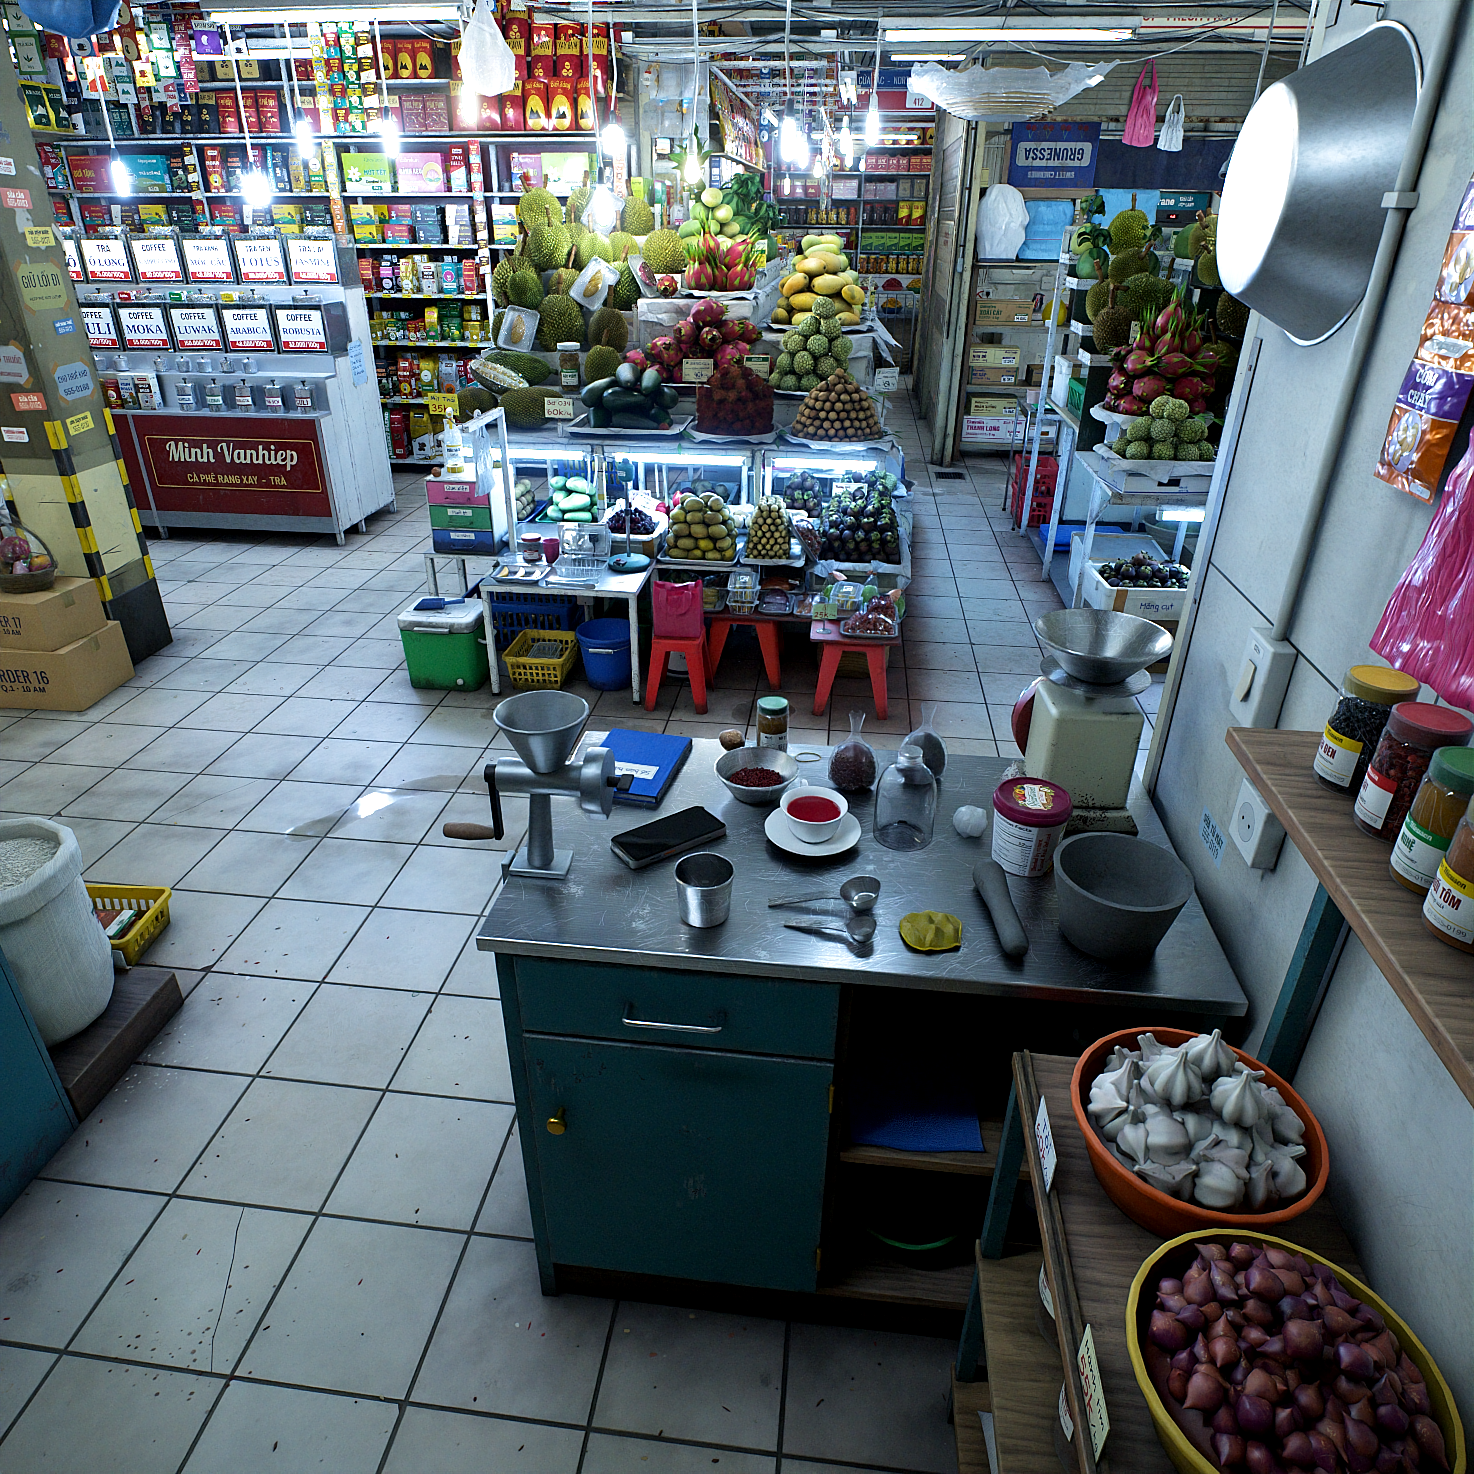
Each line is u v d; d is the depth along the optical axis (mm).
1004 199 6629
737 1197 1499
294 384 5248
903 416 9209
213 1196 1876
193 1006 2326
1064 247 5064
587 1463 1478
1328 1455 695
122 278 5463
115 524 3909
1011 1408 1165
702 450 3999
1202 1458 715
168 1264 1752
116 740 3489
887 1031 1668
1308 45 5392
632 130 6170
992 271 9864
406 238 6341
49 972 1978
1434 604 811
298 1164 1942
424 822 3037
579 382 4357
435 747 3462
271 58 5997
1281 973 1178
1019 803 1414
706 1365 1608
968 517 6147
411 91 6211
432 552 4016
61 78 5975
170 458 5388
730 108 6925
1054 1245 963
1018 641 4364
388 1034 2253
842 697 3845
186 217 6428
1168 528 5306
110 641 3819
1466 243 844
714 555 3872
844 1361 1615
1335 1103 1036
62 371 3590
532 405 4096
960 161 6592
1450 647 790
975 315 7133
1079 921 1264
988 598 4852
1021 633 4448
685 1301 1685
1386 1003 955
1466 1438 796
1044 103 4655
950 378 7147
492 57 5806
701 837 1504
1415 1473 699
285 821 3035
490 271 6356
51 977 1982
